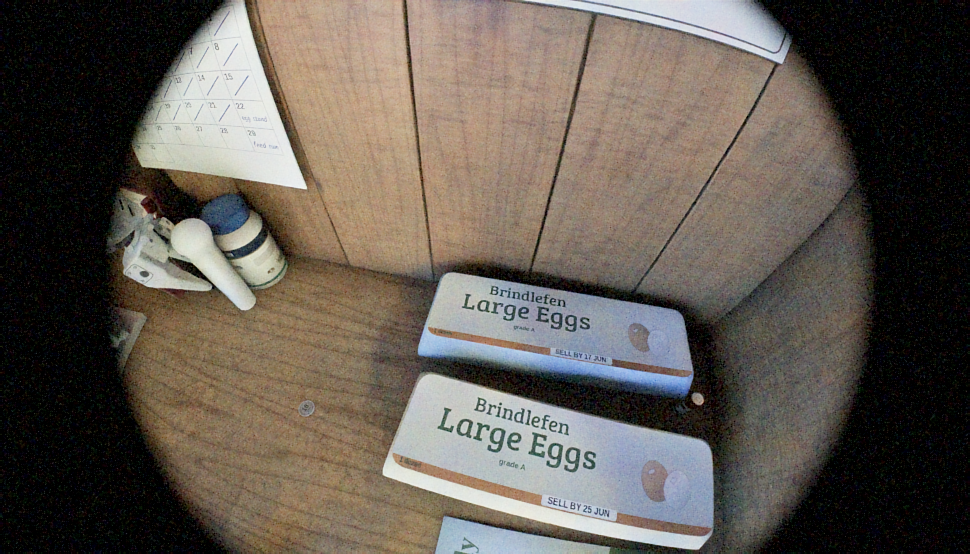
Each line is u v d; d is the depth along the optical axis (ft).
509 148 0.924
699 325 1.396
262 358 1.251
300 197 1.248
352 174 1.109
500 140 0.910
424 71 0.796
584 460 0.912
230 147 1.059
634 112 0.776
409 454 0.894
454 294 1.221
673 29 0.579
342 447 1.089
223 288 1.220
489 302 1.210
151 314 1.312
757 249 1.012
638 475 0.892
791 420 0.856
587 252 1.186
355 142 1.003
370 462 1.069
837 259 0.801
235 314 1.355
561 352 1.110
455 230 1.230
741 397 1.108
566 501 0.846
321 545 0.906
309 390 1.196
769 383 0.988
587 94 0.767
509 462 0.900
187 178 1.279
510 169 0.978
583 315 1.202
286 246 1.540
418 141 0.980
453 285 1.244
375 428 1.137
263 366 1.233
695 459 0.921
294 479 1.012
